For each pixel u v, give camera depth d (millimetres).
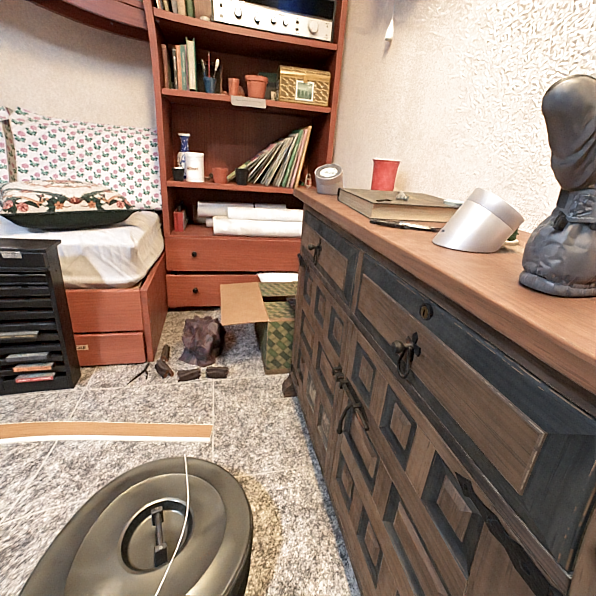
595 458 262
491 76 802
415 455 497
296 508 934
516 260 463
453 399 396
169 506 793
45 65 1776
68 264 1297
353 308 710
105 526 737
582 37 639
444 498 435
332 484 865
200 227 2030
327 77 1692
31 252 1063
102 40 1778
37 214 1253
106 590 653
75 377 1311
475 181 856
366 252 647
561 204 328
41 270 1081
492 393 339
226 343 1674
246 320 1367
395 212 683
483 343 364
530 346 282
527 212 713
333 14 1624
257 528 876
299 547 842
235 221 1868
